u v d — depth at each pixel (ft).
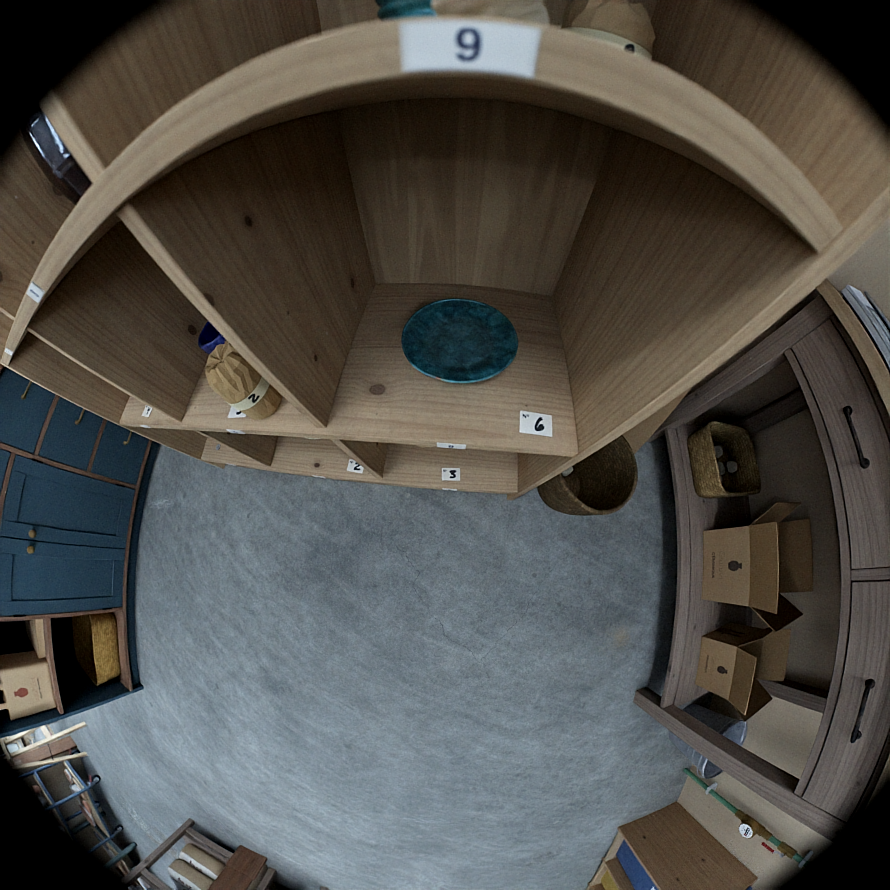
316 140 0.458
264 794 1.123
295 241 0.623
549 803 1.350
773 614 1.021
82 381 0.728
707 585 1.811
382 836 1.068
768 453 1.957
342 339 1.194
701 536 2.067
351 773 1.521
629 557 2.508
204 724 1.428
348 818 1.170
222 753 1.289
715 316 0.364
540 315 1.431
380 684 2.024
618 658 2.107
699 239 0.341
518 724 1.872
